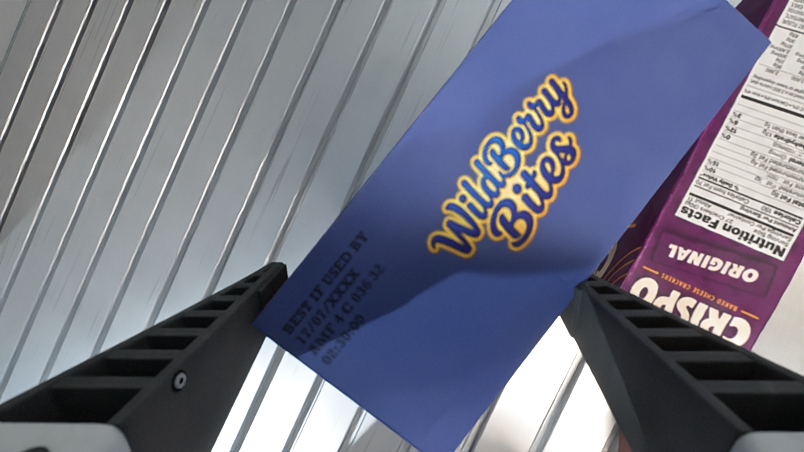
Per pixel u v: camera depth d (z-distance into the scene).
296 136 0.405
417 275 0.091
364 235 0.091
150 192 0.439
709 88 0.096
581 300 0.093
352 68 0.396
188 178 0.430
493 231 0.093
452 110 0.092
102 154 0.462
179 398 0.064
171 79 0.444
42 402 0.059
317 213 0.395
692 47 0.095
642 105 0.094
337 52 0.400
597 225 0.094
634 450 0.071
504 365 0.094
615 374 0.077
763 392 0.055
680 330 0.072
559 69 0.093
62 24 0.481
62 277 0.459
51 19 0.487
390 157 0.091
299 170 0.402
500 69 0.092
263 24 0.420
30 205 0.476
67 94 0.473
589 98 0.093
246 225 0.411
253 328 0.094
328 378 0.090
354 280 0.091
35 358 0.461
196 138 0.430
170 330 0.076
